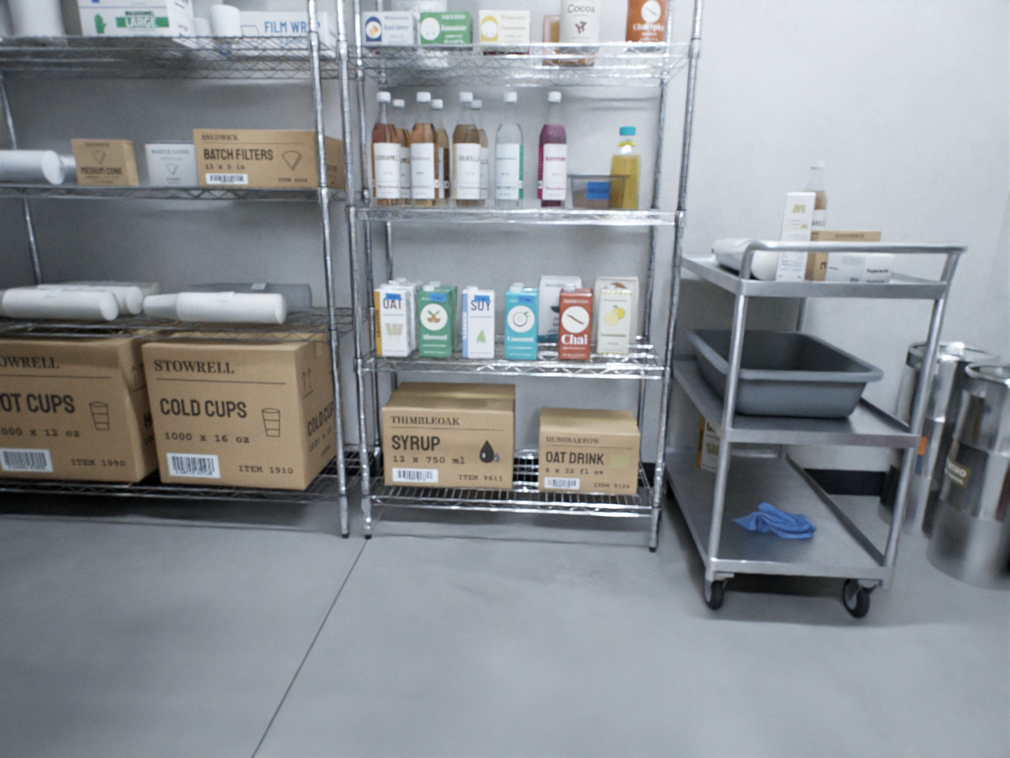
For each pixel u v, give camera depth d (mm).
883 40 1903
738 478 2048
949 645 1526
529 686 1380
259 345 1894
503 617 1606
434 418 1927
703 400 1728
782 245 1278
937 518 1853
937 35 1890
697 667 1442
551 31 1784
